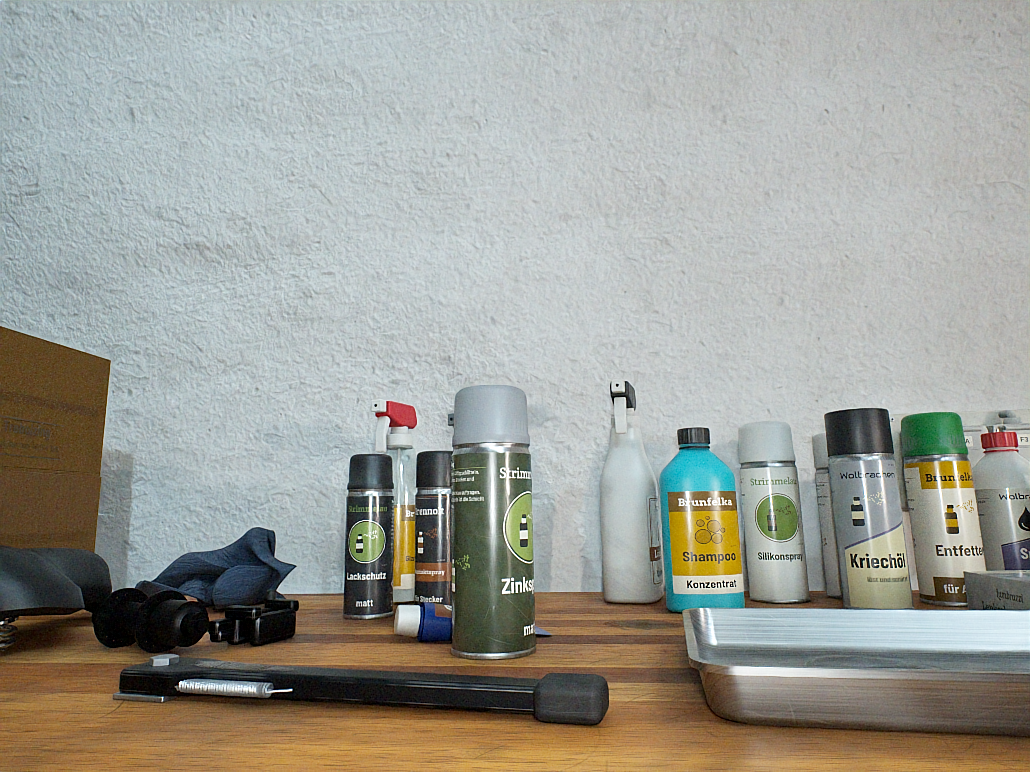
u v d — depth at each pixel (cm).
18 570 55.0
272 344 105.6
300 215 102.2
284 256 103.8
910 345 95.3
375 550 71.9
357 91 98.6
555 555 101.4
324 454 105.7
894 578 68.2
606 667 46.7
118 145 103.5
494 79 95.7
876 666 45.0
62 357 88.8
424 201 99.6
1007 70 88.9
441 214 99.7
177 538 108.5
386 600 71.8
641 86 93.7
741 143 93.6
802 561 77.4
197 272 106.5
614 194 97.1
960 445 74.3
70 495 89.0
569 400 101.3
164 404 109.2
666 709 36.6
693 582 69.9
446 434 104.0
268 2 97.7
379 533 72.4
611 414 101.1
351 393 104.8
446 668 47.3
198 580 81.0
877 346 95.8
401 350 103.1
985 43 89.1
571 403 101.3
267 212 102.7
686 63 92.4
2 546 58.5
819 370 96.9
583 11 92.6
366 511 72.4
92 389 93.8
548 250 99.1
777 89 92.1
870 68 90.8
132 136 103.3
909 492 76.5
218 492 107.7
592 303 99.8
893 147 91.5
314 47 98.0
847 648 49.4
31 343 84.0
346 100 99.2
